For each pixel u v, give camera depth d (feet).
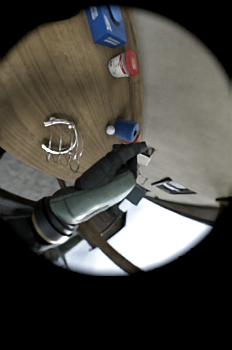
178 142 1.163
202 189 0.995
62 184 2.818
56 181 3.331
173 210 3.490
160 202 6.649
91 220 13.079
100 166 0.249
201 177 0.939
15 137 0.255
